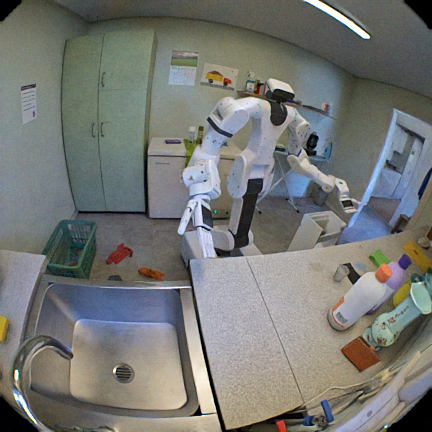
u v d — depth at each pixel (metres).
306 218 1.711
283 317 0.547
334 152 2.969
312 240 1.645
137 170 1.979
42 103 1.070
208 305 0.564
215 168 0.644
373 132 2.136
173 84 2.010
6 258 0.485
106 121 1.614
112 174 1.937
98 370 0.487
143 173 2.014
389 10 0.278
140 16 1.384
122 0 0.905
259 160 1.026
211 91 2.146
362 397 0.196
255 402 0.315
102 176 1.921
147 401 0.436
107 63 1.291
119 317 0.677
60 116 1.444
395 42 0.605
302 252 0.818
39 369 0.276
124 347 0.605
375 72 1.526
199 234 0.549
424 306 0.290
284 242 2.293
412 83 1.073
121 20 1.365
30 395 0.156
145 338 0.662
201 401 0.325
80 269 1.276
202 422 0.271
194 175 0.613
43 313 0.425
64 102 1.372
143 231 2.117
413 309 0.299
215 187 0.594
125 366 0.538
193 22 1.576
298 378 0.369
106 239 1.912
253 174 1.097
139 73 1.431
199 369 0.404
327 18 0.860
